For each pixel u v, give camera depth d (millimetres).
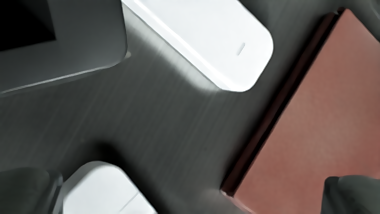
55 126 280
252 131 331
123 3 291
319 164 335
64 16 216
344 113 341
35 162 277
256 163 315
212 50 302
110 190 282
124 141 296
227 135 324
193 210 317
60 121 281
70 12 216
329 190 133
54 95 279
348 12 337
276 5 333
